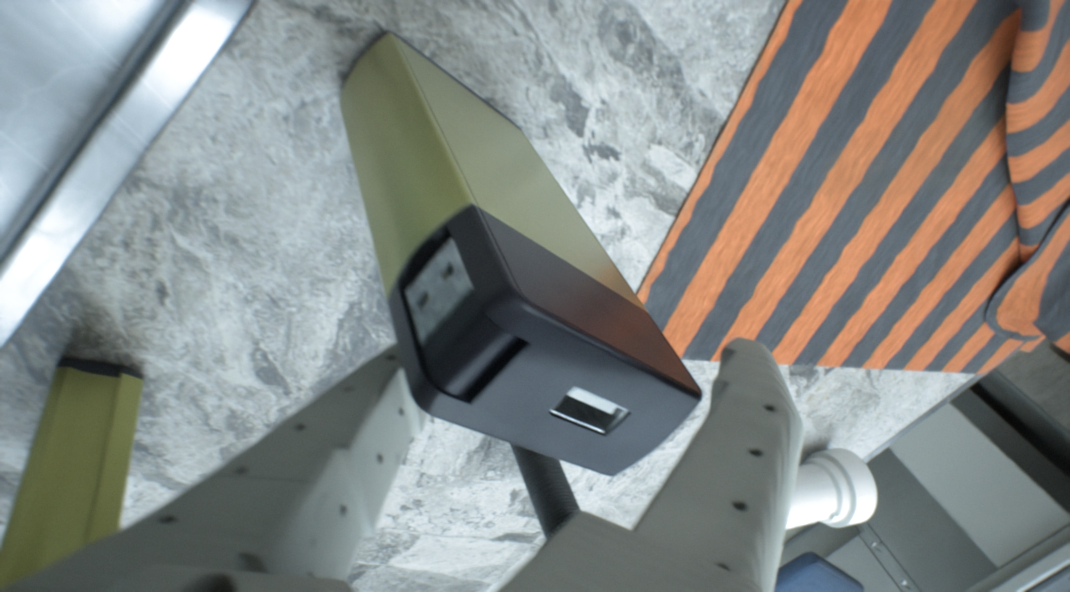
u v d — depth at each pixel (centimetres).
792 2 19.1
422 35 16.5
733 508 7.4
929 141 24.5
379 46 15.4
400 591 32.5
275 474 8.3
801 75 20.8
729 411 9.0
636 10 17.9
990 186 27.3
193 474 23.2
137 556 6.9
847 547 250.3
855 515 34.4
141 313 18.8
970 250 29.7
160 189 16.8
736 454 8.2
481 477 28.7
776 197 23.7
